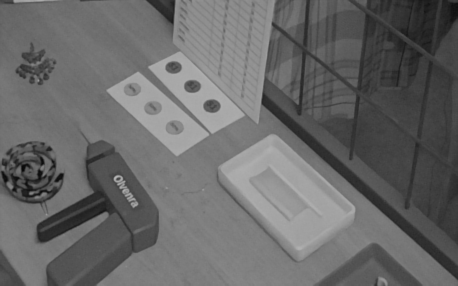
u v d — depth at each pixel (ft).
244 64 3.109
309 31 3.886
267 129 3.119
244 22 3.051
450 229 7.047
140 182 2.933
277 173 2.938
